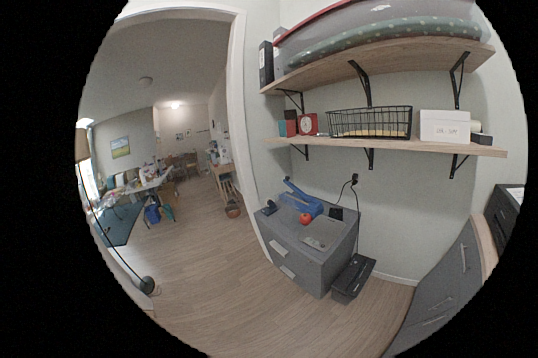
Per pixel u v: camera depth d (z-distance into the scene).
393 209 0.516
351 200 0.695
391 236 0.523
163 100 2.109
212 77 2.173
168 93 1.917
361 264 0.528
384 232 0.556
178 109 3.153
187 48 0.954
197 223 1.302
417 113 0.314
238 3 0.464
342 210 0.653
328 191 0.805
